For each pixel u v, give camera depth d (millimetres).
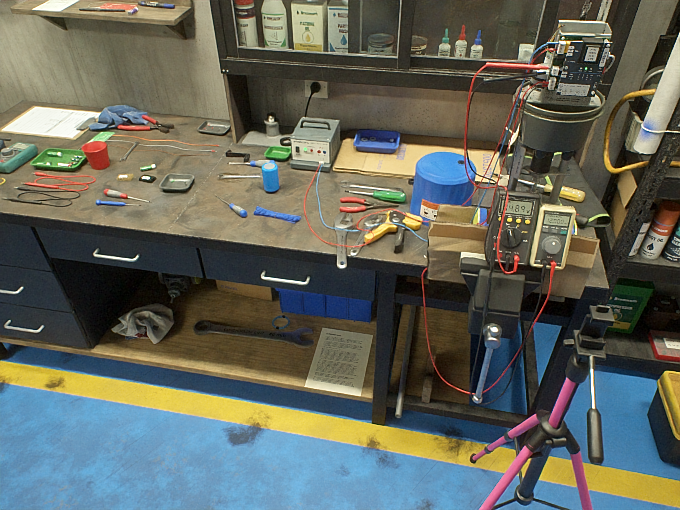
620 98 1827
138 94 2197
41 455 1974
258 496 1844
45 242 1766
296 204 1715
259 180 1826
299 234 1597
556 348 1627
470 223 1398
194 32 1982
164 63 2086
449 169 1553
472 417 1901
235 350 2125
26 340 2180
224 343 2153
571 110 1137
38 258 1825
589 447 893
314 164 1852
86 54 2131
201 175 1853
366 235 1532
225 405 2119
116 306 2258
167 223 1645
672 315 2159
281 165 1899
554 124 1099
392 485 1868
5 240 1800
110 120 2089
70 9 1885
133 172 1872
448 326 2209
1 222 1730
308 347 2132
